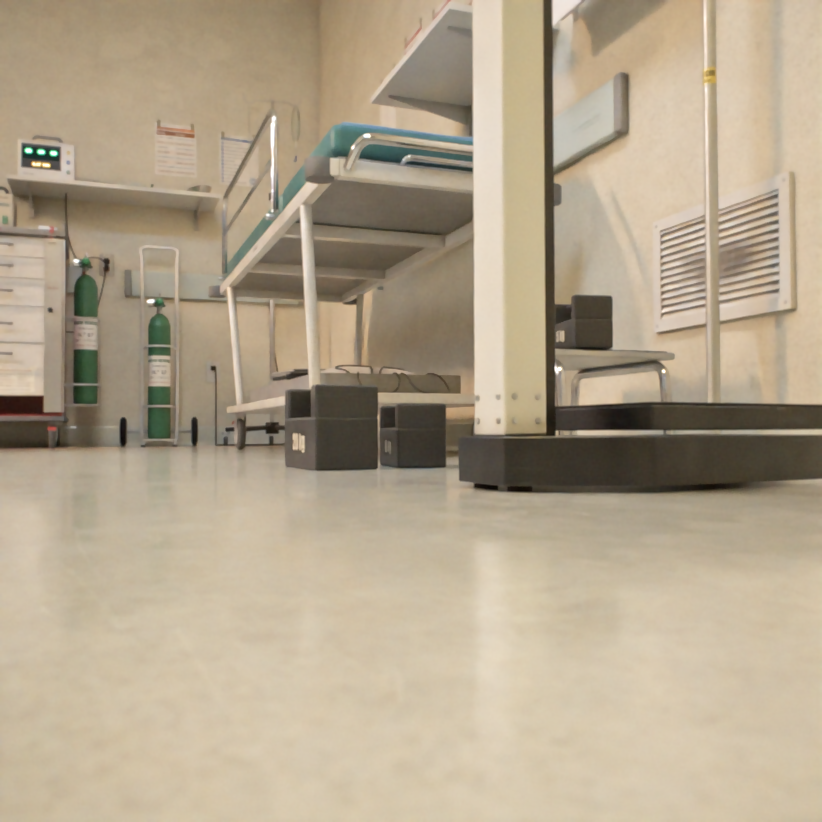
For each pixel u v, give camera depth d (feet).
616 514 2.462
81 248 14.291
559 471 3.301
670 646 0.964
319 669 0.877
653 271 6.199
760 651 0.941
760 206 5.209
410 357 11.146
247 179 15.318
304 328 15.639
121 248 14.521
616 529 2.093
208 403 14.985
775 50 5.140
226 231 10.559
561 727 0.703
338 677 0.848
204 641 0.995
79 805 0.560
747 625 1.066
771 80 5.170
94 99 14.421
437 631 1.040
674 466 3.315
